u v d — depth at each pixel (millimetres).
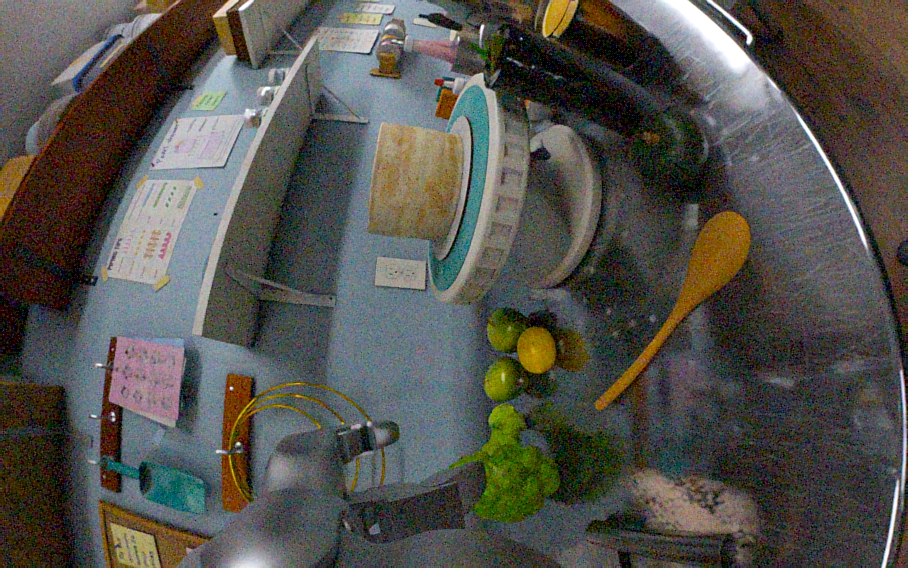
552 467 291
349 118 758
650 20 191
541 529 309
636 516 182
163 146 603
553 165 360
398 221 333
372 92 821
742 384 128
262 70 768
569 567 235
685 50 162
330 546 51
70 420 336
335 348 568
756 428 110
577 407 306
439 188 312
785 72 396
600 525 200
